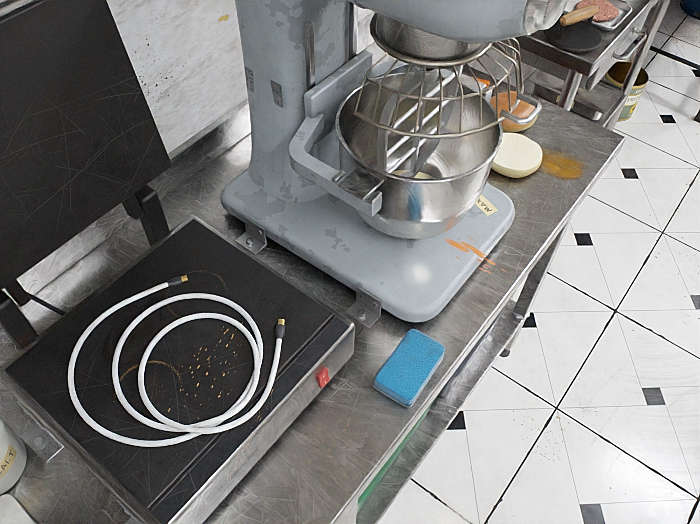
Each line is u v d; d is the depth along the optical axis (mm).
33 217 731
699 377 1934
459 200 872
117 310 842
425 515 1661
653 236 2290
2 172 680
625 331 2033
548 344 1996
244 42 894
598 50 1522
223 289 867
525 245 1079
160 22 943
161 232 932
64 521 780
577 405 1867
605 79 2615
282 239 1023
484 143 956
